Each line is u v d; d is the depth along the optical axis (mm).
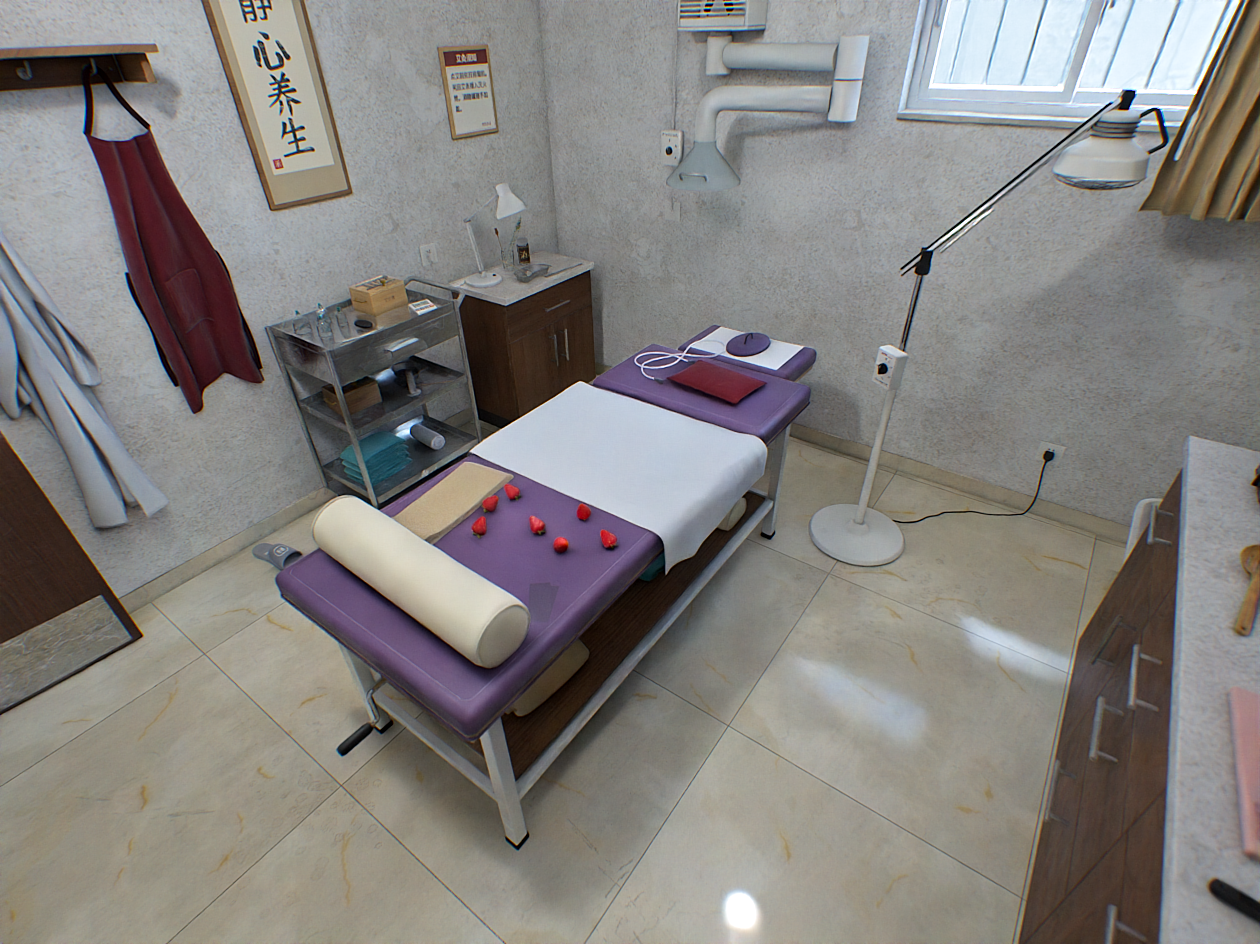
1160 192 1895
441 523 1644
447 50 2614
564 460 1891
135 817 1741
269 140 2195
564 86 3044
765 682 2050
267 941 1498
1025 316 2369
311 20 2189
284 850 1663
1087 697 1656
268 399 2509
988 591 2349
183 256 2092
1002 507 2744
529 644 1338
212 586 2458
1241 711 967
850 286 2699
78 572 2022
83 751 1904
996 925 1492
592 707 1760
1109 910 880
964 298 2462
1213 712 987
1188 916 767
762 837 1663
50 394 1876
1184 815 862
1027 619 2238
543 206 3357
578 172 3235
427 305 2537
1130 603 1615
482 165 2959
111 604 2131
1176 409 2233
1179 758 928
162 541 2364
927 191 2361
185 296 2124
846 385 2930
